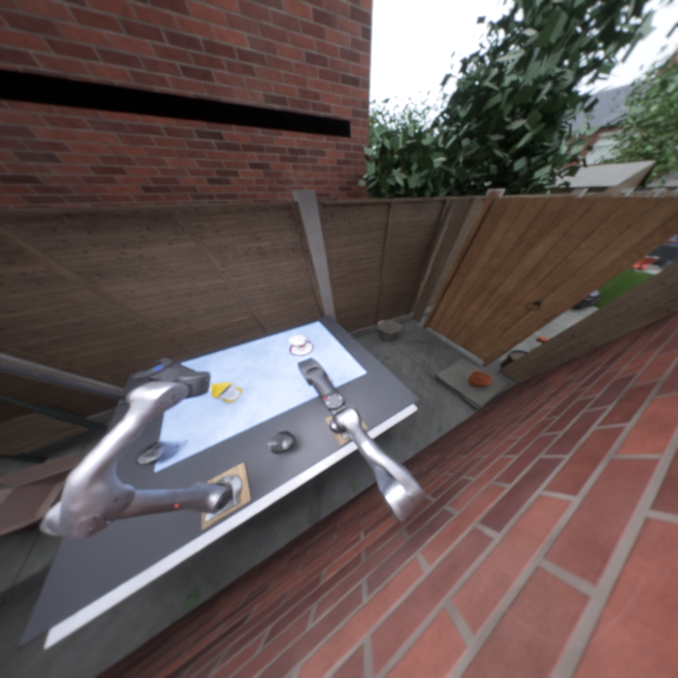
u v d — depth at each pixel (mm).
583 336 1185
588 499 231
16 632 779
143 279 938
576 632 137
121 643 756
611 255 953
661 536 160
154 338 1196
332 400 549
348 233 1263
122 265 865
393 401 844
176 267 965
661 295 881
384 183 1932
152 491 368
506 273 1392
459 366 1829
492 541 254
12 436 1106
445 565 262
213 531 525
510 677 135
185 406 839
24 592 774
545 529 227
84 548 501
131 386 934
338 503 1090
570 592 160
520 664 138
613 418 360
